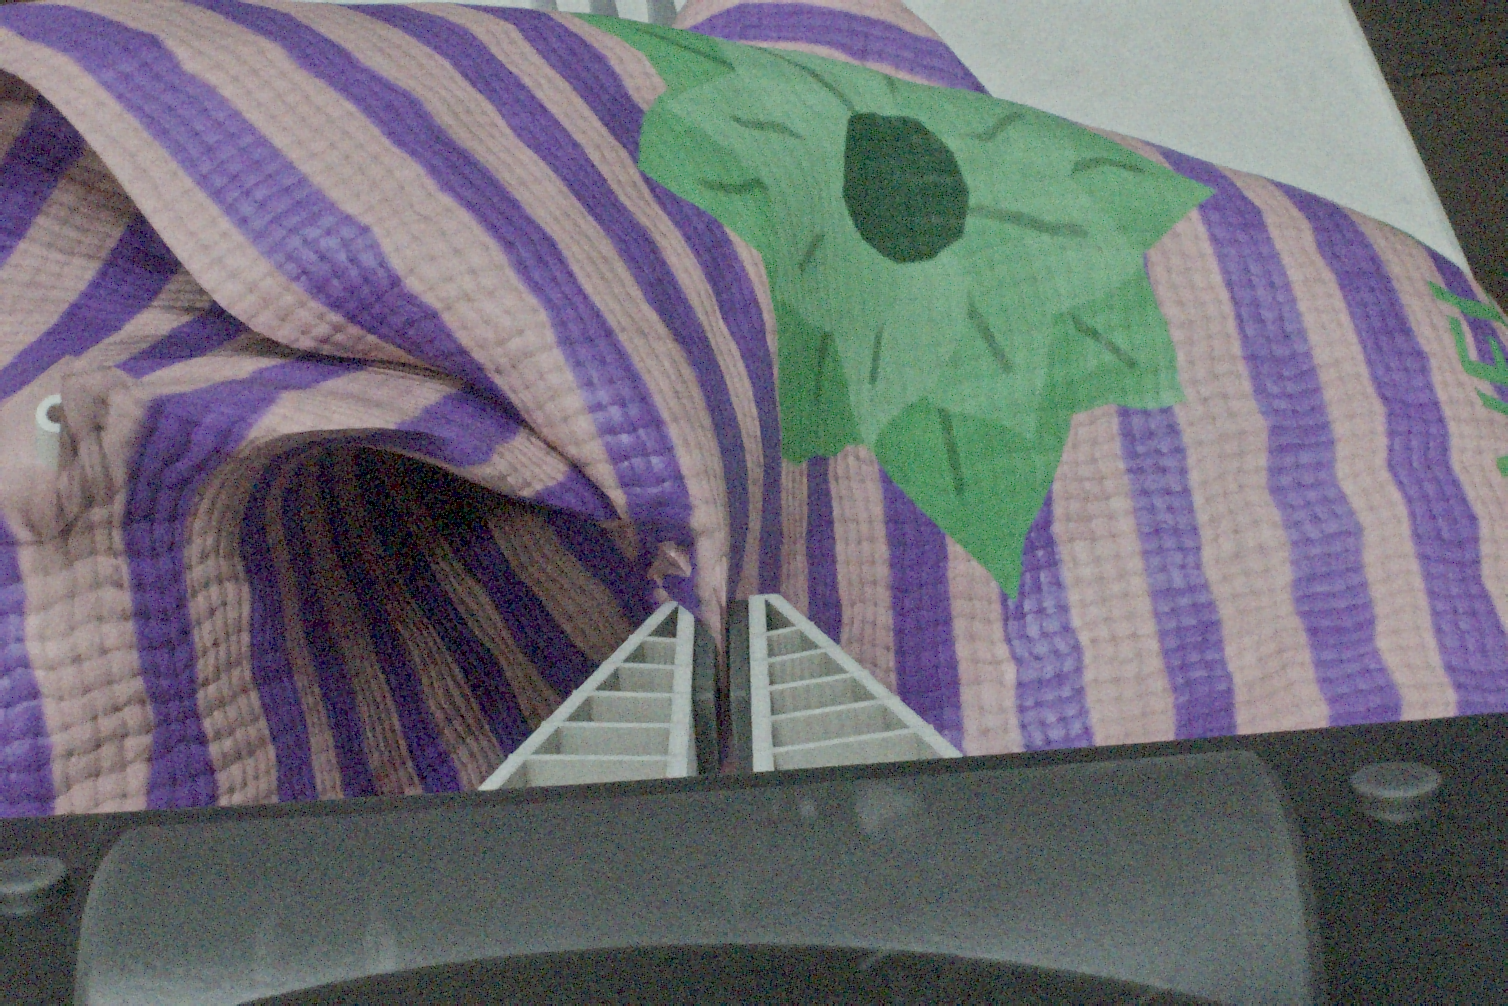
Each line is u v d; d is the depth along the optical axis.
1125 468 0.334
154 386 0.250
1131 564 0.330
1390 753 0.180
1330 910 0.155
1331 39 0.431
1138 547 0.331
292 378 0.261
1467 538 0.324
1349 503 0.327
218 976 0.134
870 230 0.329
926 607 0.325
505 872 0.138
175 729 0.241
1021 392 0.334
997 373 0.333
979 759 0.185
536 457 0.269
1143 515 0.332
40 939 0.164
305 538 0.275
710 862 0.138
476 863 0.139
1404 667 0.314
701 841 0.139
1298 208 0.351
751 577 0.288
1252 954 0.132
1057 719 0.323
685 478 0.268
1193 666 0.322
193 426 0.234
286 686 0.259
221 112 0.280
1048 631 0.328
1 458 0.228
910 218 0.333
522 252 0.271
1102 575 0.330
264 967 0.134
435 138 0.281
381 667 0.289
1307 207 0.352
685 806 0.143
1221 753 0.146
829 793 0.143
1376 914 0.153
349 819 0.145
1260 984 0.132
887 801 0.142
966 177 0.337
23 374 0.278
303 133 0.278
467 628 0.314
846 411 0.320
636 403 0.267
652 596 0.286
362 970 0.134
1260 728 0.312
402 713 0.292
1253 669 0.318
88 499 0.225
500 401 0.274
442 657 0.305
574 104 0.303
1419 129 1.589
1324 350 0.337
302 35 0.294
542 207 0.279
